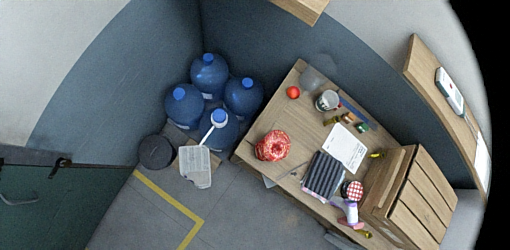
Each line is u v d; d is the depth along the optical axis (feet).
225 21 3.166
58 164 2.440
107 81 2.499
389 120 2.540
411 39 1.247
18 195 1.908
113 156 3.964
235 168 5.464
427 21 1.012
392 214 1.742
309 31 2.275
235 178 5.440
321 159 2.558
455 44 0.900
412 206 1.744
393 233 2.063
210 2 2.892
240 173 5.451
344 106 2.758
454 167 1.918
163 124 5.441
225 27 3.331
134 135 4.284
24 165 1.843
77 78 1.982
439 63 1.193
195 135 5.216
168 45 3.223
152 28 2.571
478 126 1.136
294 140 2.717
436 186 1.758
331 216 2.617
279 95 2.773
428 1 0.850
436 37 1.046
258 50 3.391
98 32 1.825
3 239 1.815
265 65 3.689
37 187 2.231
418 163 1.791
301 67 2.813
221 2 2.756
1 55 0.973
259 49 3.346
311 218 5.324
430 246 1.684
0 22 0.792
